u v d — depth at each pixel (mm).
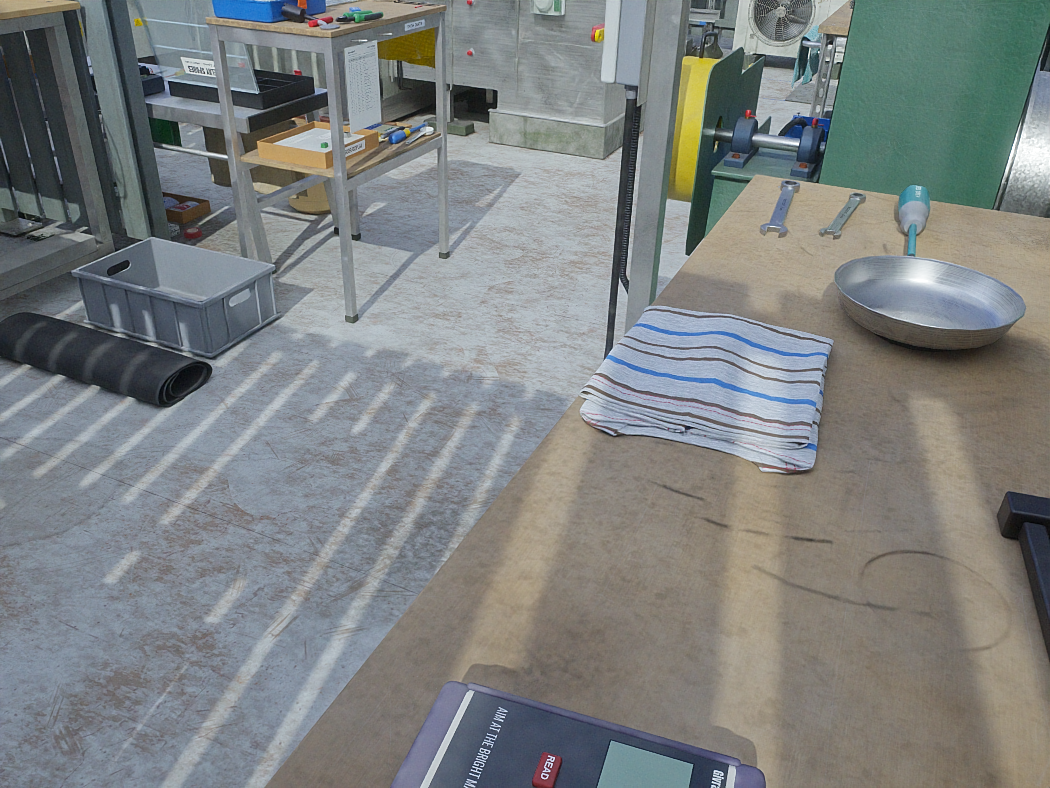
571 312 2718
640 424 588
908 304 753
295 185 2973
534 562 474
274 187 3201
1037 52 1152
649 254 1488
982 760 376
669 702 397
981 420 613
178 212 3247
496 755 337
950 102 1219
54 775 1309
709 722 389
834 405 624
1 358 2369
